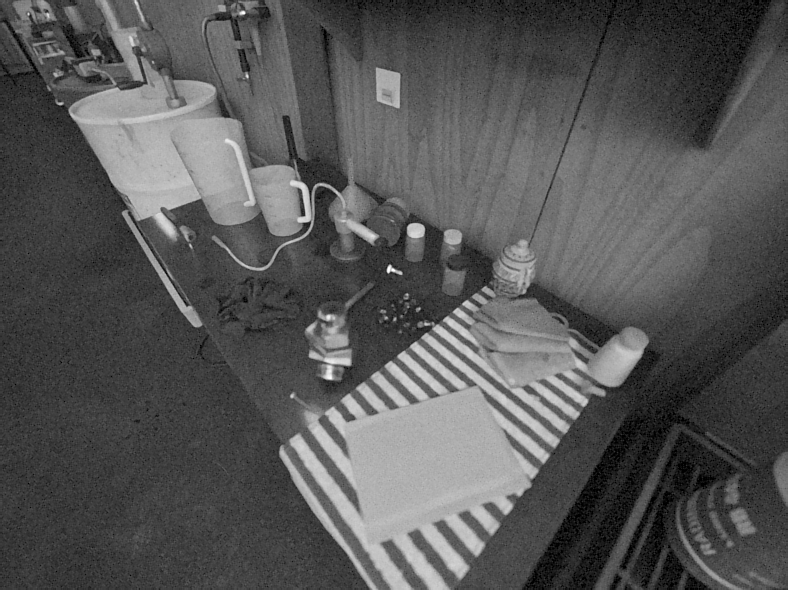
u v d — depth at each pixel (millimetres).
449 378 597
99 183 3023
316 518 1197
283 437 526
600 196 618
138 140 1285
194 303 732
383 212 851
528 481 475
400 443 511
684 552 468
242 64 1281
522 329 615
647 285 631
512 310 660
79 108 1372
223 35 1416
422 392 578
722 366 599
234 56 1433
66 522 1181
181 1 1566
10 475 1289
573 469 491
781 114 409
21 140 3805
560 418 544
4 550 1119
